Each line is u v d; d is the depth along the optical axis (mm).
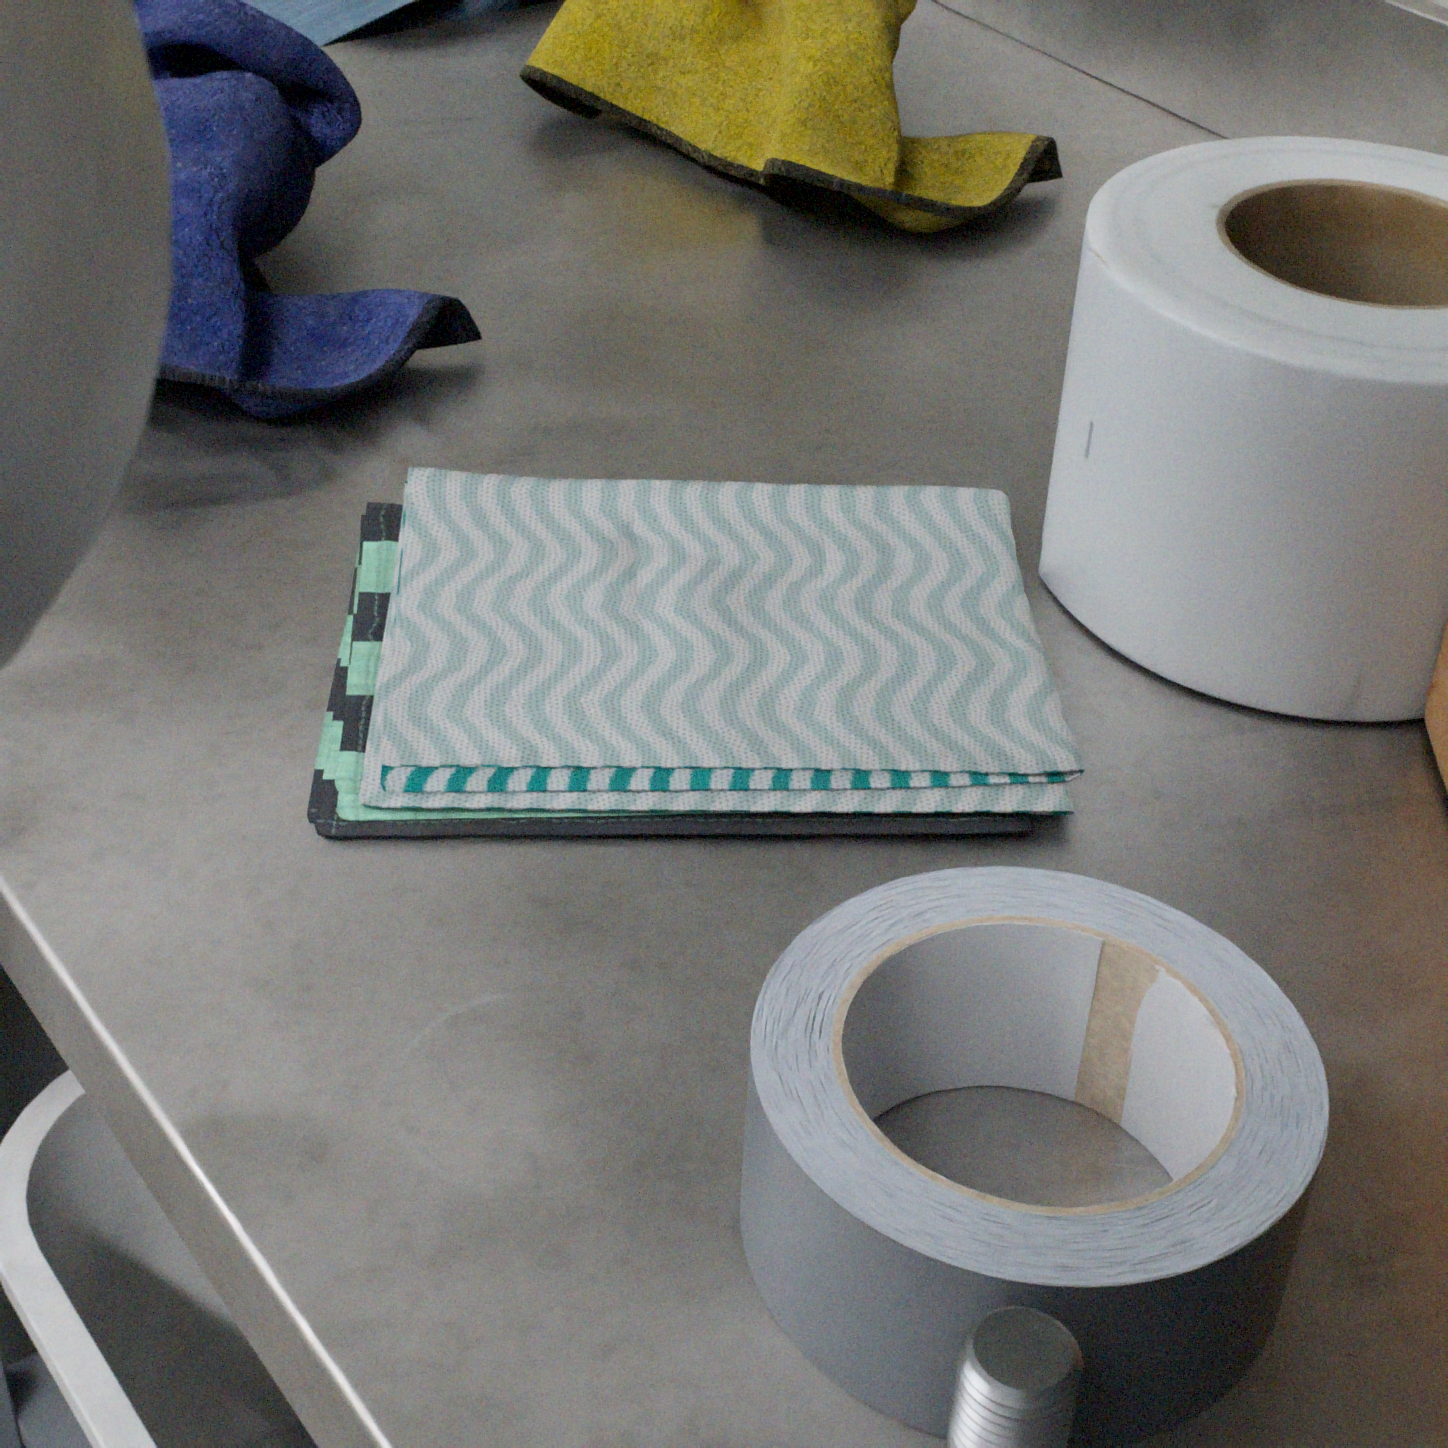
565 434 728
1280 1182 418
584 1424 426
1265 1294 426
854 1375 430
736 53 888
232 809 568
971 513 672
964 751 585
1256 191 642
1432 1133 496
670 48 894
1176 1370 418
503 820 564
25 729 591
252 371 739
